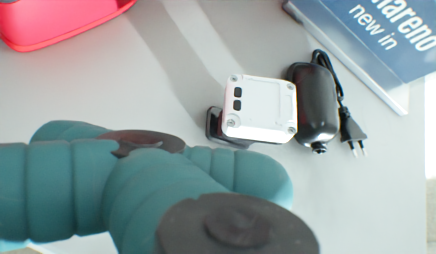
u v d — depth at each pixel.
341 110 0.352
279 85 0.228
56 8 0.183
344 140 0.336
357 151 0.355
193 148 0.061
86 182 0.050
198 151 0.059
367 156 0.362
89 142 0.056
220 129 0.255
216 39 0.296
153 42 0.257
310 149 0.315
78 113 0.207
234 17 0.319
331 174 0.319
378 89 0.409
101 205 0.051
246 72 0.303
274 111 0.218
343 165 0.334
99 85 0.221
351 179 0.334
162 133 0.067
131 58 0.242
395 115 0.427
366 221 0.324
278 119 0.215
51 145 0.053
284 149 0.296
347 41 0.400
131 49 0.244
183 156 0.056
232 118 0.215
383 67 0.428
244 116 0.213
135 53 0.245
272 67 0.325
